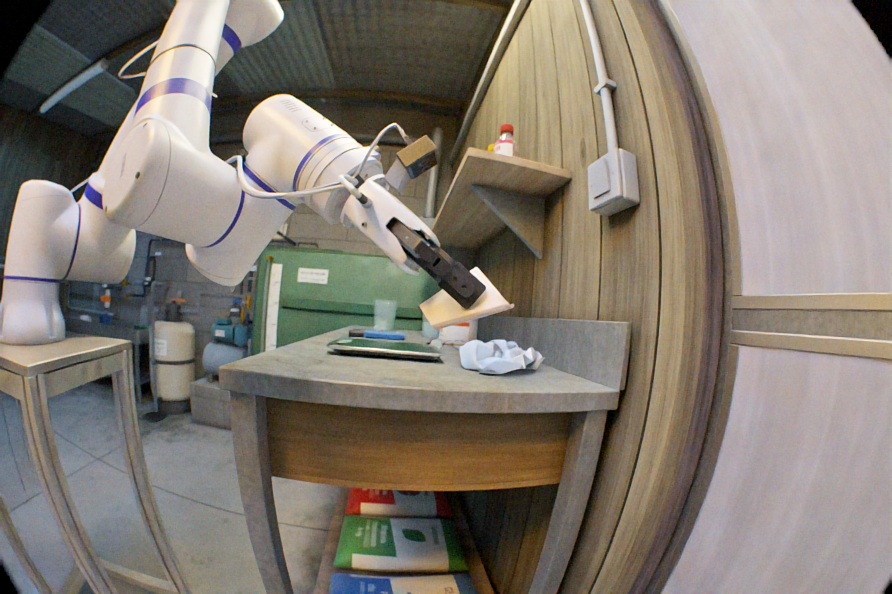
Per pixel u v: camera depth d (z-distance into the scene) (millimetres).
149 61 979
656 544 342
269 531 340
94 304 1874
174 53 159
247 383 326
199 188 210
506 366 495
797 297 230
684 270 328
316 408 390
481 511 1023
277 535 365
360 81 1989
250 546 831
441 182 2517
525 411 387
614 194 414
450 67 1794
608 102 440
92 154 1633
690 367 332
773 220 262
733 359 337
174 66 162
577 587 414
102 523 490
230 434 1738
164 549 394
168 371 1711
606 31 418
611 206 446
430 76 1929
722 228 362
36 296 184
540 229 756
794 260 233
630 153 406
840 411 145
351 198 300
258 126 292
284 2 975
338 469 396
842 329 157
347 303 1609
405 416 411
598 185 448
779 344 257
